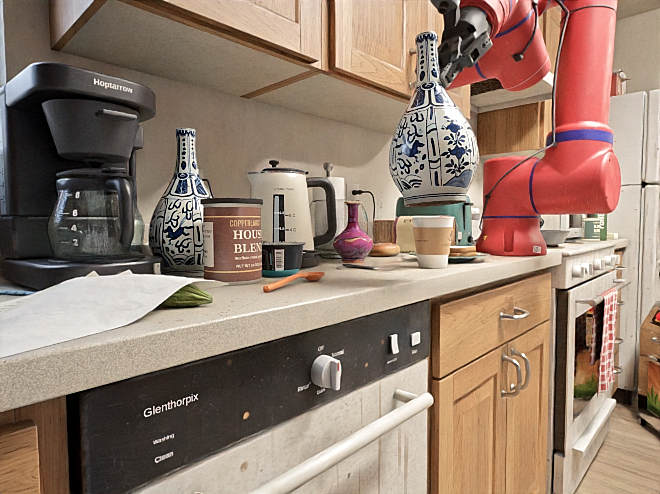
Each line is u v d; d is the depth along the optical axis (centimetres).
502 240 118.9
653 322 198.2
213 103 112.7
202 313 46.5
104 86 60.7
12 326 39.0
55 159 70.3
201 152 110.6
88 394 37.0
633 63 291.4
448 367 85.0
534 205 115.1
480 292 96.2
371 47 108.2
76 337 36.8
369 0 106.4
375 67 108.9
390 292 65.7
